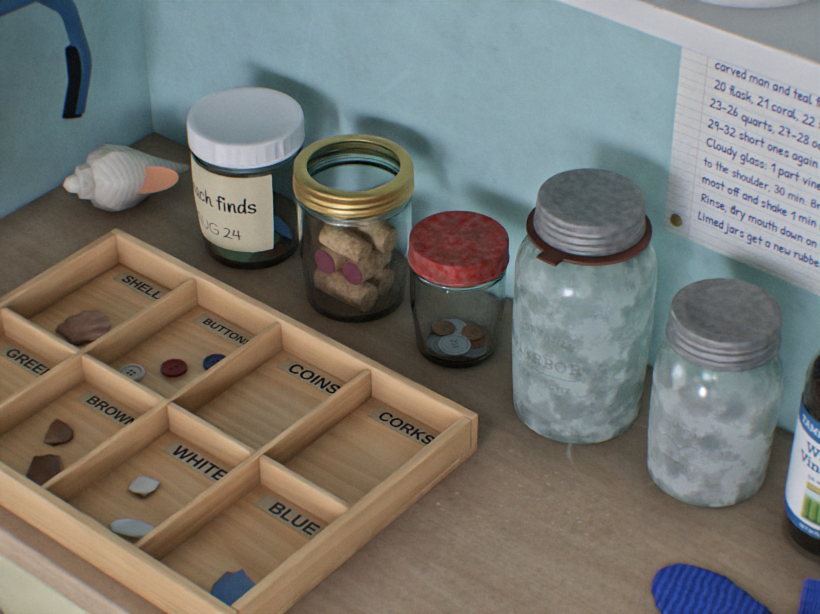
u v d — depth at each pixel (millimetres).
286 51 1500
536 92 1345
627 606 1203
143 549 1206
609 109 1308
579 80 1313
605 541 1250
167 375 1376
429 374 1390
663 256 1342
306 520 1256
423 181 1468
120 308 1444
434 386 1379
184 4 1554
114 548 1201
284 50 1501
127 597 1208
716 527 1261
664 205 1318
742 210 1272
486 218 1378
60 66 1543
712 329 1207
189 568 1220
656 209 1324
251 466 1268
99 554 1218
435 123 1428
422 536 1253
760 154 1239
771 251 1273
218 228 1470
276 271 1493
